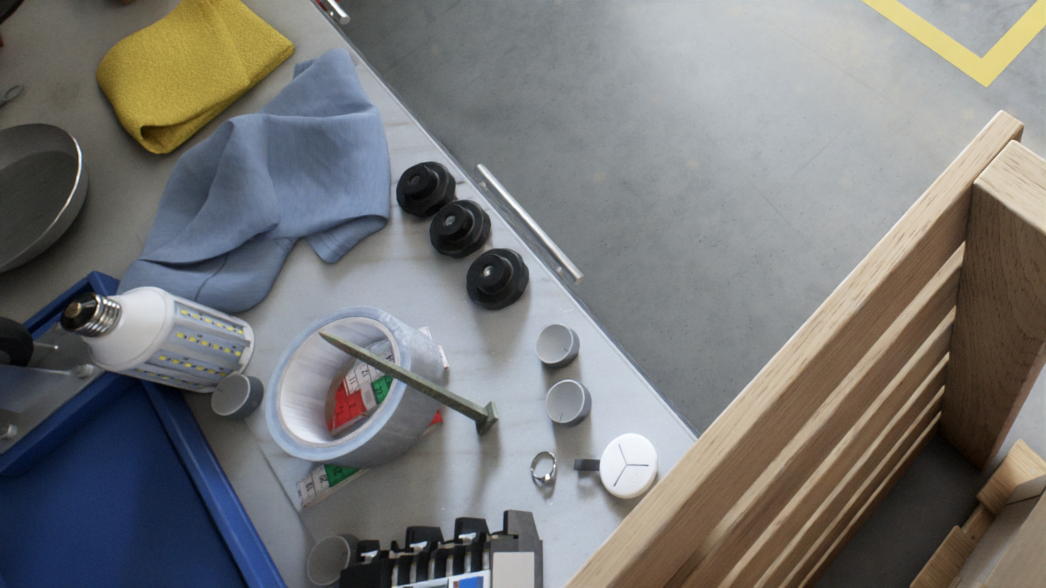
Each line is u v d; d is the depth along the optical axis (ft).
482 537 1.596
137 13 2.700
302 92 2.415
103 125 2.473
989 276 2.105
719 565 2.045
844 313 1.677
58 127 2.319
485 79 5.644
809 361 1.633
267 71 2.511
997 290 2.132
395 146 2.331
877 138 5.139
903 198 4.914
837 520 3.295
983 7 5.586
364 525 1.822
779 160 5.120
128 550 1.821
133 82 2.397
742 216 4.946
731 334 4.583
